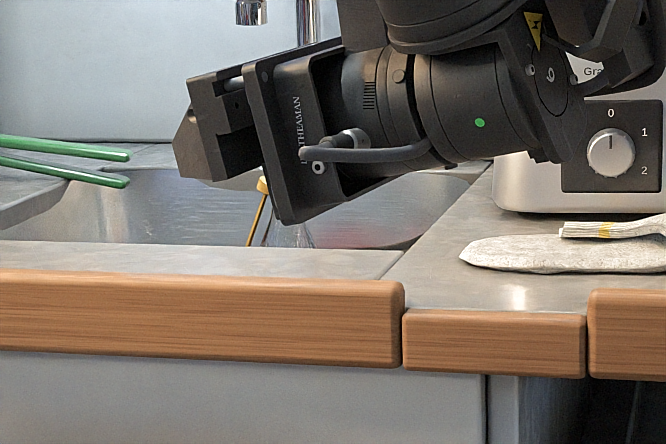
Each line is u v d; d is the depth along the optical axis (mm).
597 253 916
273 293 848
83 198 1307
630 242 931
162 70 1461
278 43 1426
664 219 915
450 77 616
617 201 1042
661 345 798
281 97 640
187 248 1008
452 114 619
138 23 1458
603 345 806
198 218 1338
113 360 900
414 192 1281
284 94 639
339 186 638
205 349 866
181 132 675
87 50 1477
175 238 1343
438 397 853
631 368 805
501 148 625
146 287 868
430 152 637
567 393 1103
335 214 1306
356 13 652
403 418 861
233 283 856
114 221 1333
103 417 910
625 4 606
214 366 884
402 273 920
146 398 900
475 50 613
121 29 1463
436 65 621
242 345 860
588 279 891
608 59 625
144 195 1340
